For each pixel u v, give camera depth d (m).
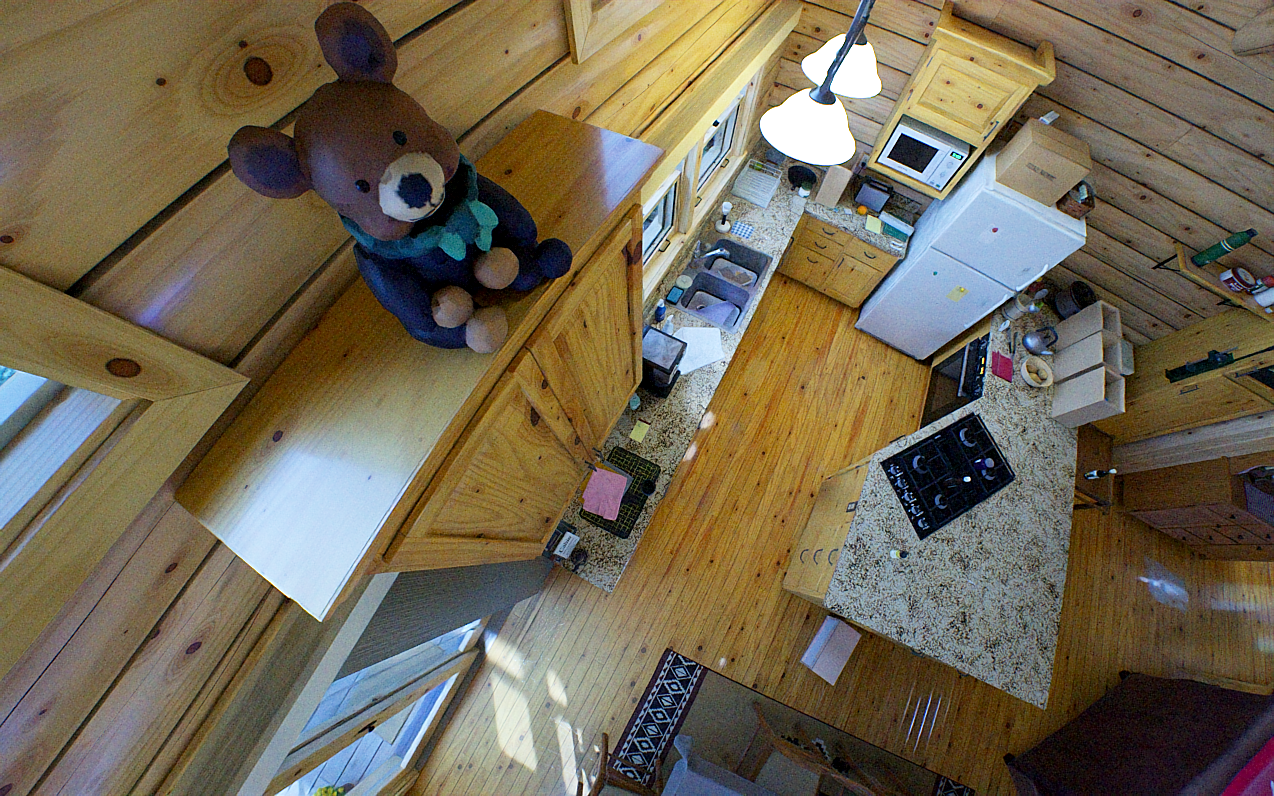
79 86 0.255
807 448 3.136
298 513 0.457
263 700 0.657
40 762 0.410
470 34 0.553
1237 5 1.275
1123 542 2.973
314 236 0.499
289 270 0.490
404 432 0.504
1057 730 2.371
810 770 1.547
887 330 3.304
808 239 3.115
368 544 0.452
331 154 0.292
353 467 0.483
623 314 1.064
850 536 2.015
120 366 0.344
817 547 2.393
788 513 2.950
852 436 3.192
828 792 2.281
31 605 0.340
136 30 0.268
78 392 0.367
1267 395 2.047
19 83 0.230
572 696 2.443
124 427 0.372
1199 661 2.629
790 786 1.896
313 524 0.454
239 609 0.625
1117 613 2.754
